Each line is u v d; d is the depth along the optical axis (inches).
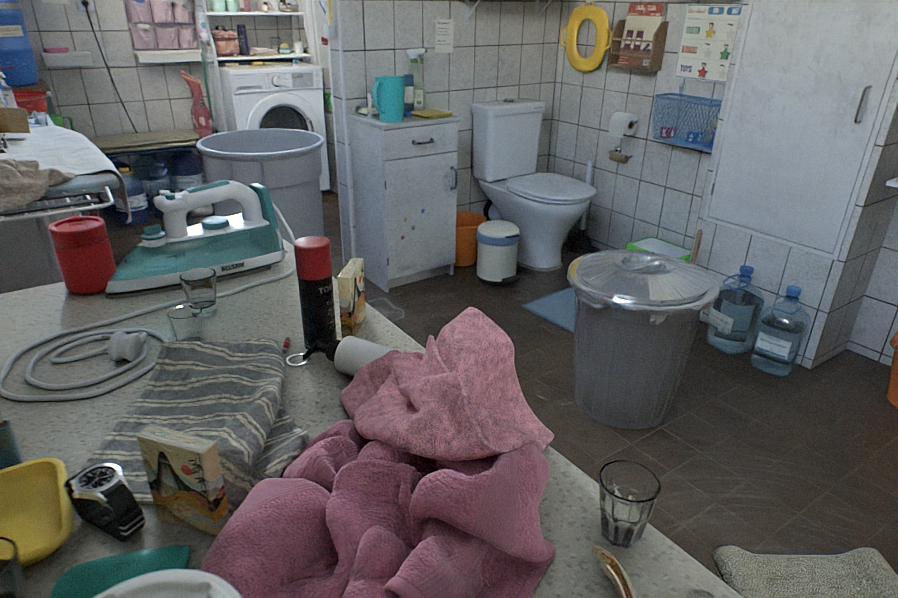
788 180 91.13
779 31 87.32
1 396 27.95
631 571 19.83
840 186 85.65
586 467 74.97
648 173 124.24
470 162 133.58
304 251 29.09
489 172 128.96
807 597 57.62
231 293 37.55
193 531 21.08
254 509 18.91
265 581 17.51
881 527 67.34
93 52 148.00
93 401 27.67
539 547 19.35
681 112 109.14
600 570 19.84
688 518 67.92
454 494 18.40
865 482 73.51
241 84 150.66
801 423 83.45
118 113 155.45
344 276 31.43
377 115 112.16
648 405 79.40
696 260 103.42
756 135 93.38
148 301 36.62
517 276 121.63
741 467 75.43
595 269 77.93
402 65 115.97
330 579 18.30
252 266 40.26
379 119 106.96
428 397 21.85
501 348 24.33
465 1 118.48
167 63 157.60
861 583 58.90
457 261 129.36
